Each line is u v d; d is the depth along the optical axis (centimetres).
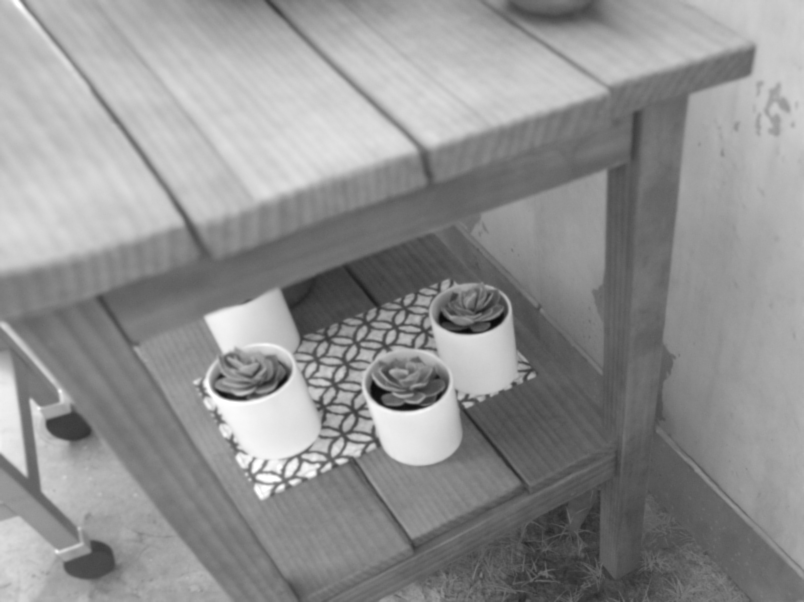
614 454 92.6
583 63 50.8
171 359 95.2
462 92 47.8
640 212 64.7
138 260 39.3
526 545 121.1
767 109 67.2
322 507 83.4
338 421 89.9
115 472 125.5
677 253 89.1
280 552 80.0
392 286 104.5
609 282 74.0
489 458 88.4
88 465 126.0
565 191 102.9
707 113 73.6
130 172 41.4
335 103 46.4
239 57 49.1
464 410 93.4
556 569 117.3
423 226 54.2
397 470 86.8
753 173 72.7
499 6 55.5
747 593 116.3
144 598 112.7
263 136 44.0
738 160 73.5
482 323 88.2
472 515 85.2
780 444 90.9
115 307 45.0
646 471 98.1
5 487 94.3
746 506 104.5
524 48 51.7
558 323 125.7
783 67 63.3
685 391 102.8
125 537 118.5
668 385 105.8
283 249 49.0
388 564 81.2
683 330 96.0
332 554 80.1
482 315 88.0
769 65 64.4
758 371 87.4
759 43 64.1
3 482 93.6
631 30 54.0
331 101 46.6
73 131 43.0
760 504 101.2
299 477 85.1
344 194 43.0
